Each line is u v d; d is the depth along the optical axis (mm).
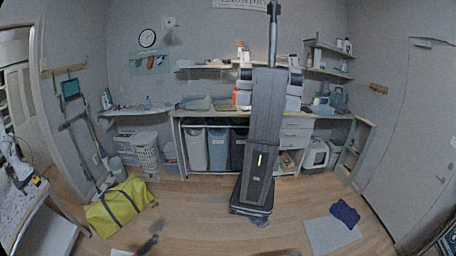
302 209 1326
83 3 688
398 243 444
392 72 879
